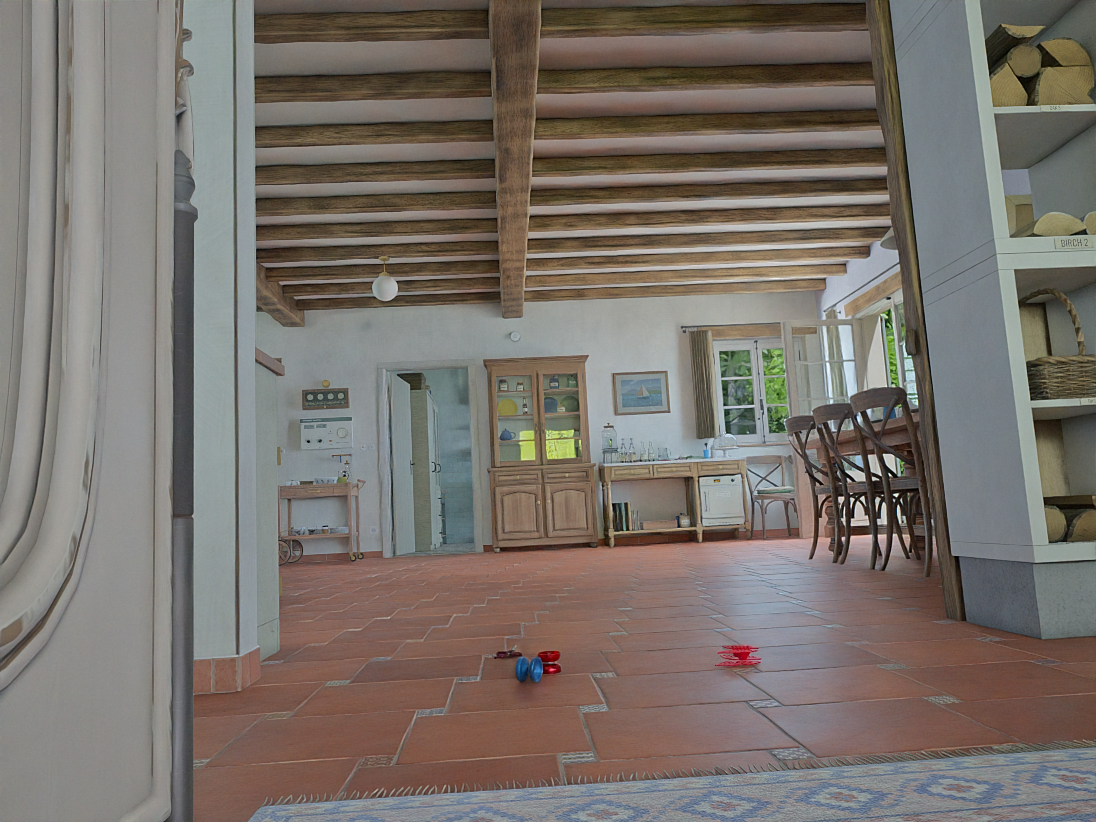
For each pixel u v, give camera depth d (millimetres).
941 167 2386
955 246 2332
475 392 9140
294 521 8884
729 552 6496
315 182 5614
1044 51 2298
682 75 4576
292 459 8967
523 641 2475
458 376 13005
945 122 2354
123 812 272
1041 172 2527
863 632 2306
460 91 4508
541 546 8967
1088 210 2334
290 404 9042
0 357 228
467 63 4449
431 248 7259
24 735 219
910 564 4474
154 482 306
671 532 9059
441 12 3955
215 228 2073
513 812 1036
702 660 2017
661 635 2448
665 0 3989
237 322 2052
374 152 5457
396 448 9307
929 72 2427
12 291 235
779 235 7432
